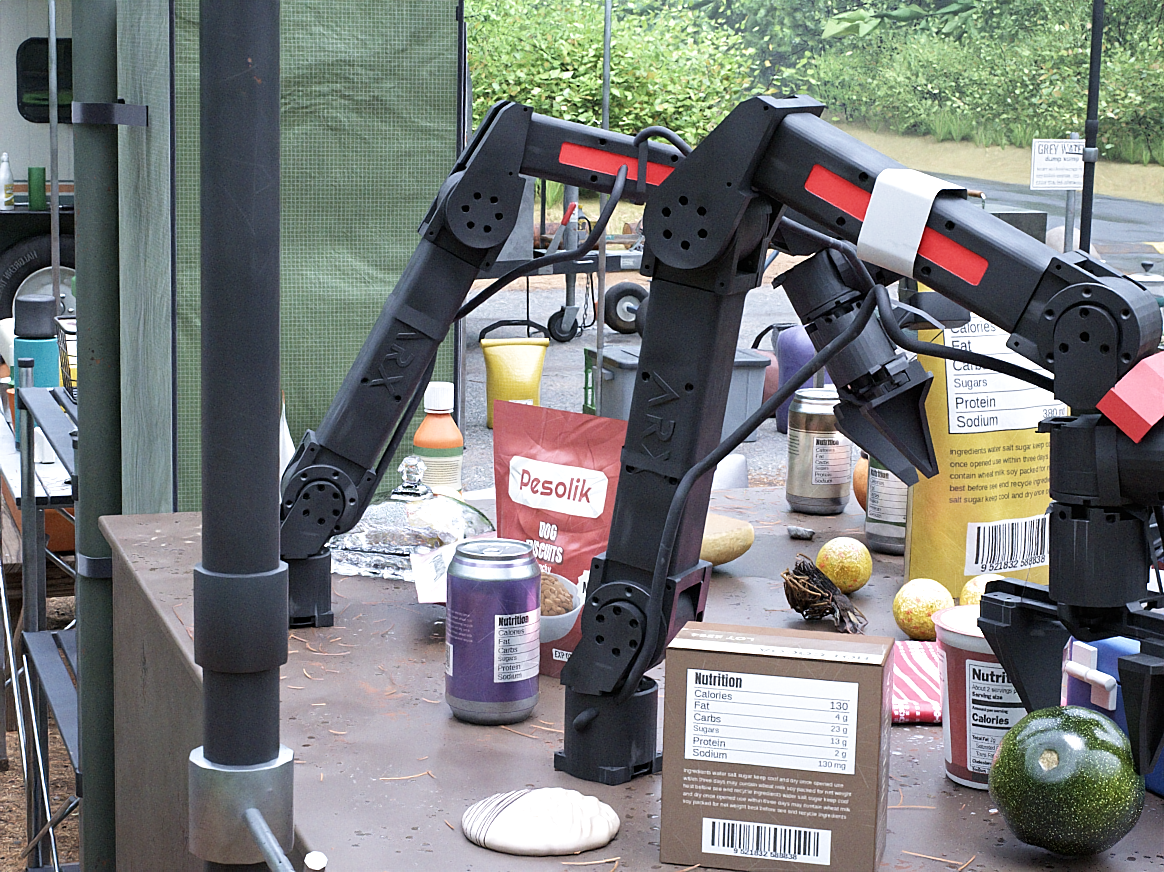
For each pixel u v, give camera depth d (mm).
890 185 1384
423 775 1528
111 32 2529
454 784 1511
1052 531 1381
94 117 2527
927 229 1380
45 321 3982
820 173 1404
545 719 1658
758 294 13475
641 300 11546
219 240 924
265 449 941
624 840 1413
